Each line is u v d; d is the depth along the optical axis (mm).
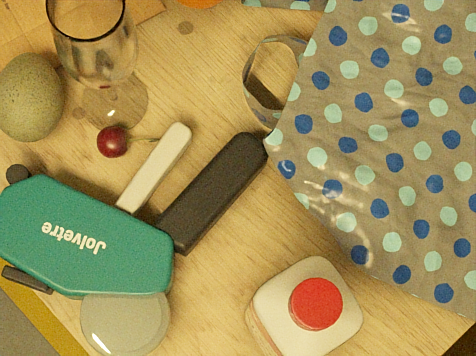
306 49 799
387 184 791
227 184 783
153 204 815
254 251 810
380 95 814
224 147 792
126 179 819
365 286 807
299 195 786
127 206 781
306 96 792
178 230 773
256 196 820
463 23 826
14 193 769
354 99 808
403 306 804
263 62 847
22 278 761
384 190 789
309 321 610
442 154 814
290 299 618
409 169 801
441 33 823
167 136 795
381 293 806
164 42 847
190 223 775
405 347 797
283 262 809
